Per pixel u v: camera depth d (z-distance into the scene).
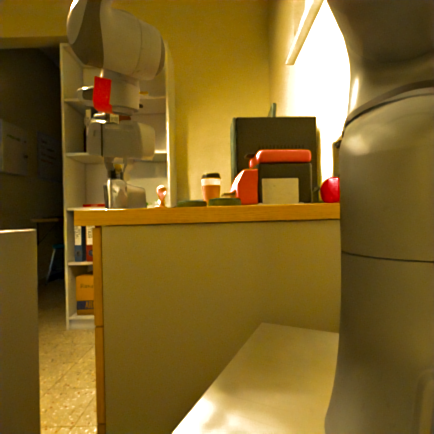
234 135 0.962
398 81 0.235
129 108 0.636
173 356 0.556
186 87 2.390
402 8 0.168
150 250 0.555
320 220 0.553
